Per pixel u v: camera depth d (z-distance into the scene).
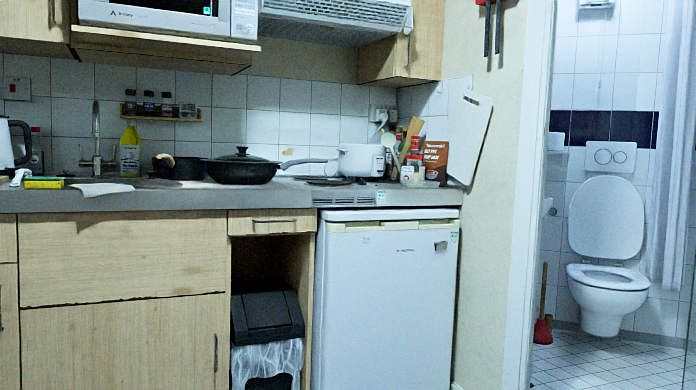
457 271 2.120
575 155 2.804
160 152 2.143
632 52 2.669
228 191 1.685
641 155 2.689
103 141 2.051
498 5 1.814
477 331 2.002
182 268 1.670
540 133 1.751
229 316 1.770
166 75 2.122
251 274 2.348
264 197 1.737
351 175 2.298
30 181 1.472
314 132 2.412
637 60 2.664
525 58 1.745
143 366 1.651
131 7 1.558
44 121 1.961
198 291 1.698
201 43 1.628
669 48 2.418
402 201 1.960
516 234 1.799
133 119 2.088
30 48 1.769
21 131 1.934
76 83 1.992
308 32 2.153
